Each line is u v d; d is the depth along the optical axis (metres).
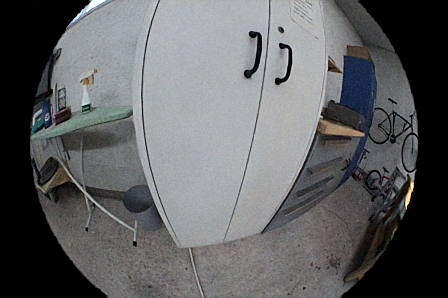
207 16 0.182
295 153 0.452
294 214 0.821
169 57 0.210
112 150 0.647
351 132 0.523
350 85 0.858
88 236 0.318
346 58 0.768
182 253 0.590
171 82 0.237
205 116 0.294
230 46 0.232
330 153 0.564
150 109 0.248
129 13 0.283
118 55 0.416
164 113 0.262
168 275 0.398
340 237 0.567
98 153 0.609
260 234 0.796
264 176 0.452
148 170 0.310
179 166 0.333
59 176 0.313
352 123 0.694
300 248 0.618
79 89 0.366
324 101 0.995
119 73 0.473
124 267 0.303
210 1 0.158
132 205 0.690
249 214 0.566
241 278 0.451
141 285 0.236
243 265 0.550
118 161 0.694
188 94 0.260
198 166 0.349
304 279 0.333
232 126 0.325
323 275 0.285
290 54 0.231
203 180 0.377
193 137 0.308
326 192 0.972
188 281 0.394
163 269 0.430
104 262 0.227
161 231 0.711
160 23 0.161
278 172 0.469
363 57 0.515
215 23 0.196
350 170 1.171
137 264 0.384
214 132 0.318
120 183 0.768
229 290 0.360
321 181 0.689
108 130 0.586
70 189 0.543
